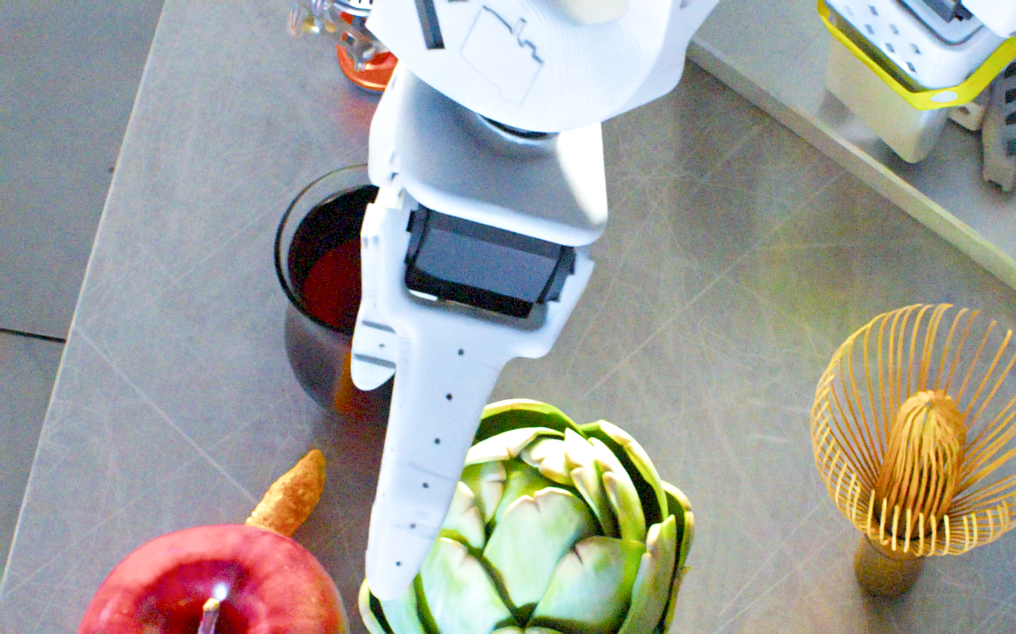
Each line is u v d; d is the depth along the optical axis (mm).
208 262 774
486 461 614
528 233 535
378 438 752
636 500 634
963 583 737
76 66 1789
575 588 612
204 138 792
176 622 653
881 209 787
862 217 786
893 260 780
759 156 794
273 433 752
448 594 619
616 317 770
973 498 681
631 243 780
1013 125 764
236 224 780
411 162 529
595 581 615
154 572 651
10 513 1649
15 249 1729
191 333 765
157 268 773
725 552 740
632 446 640
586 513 614
